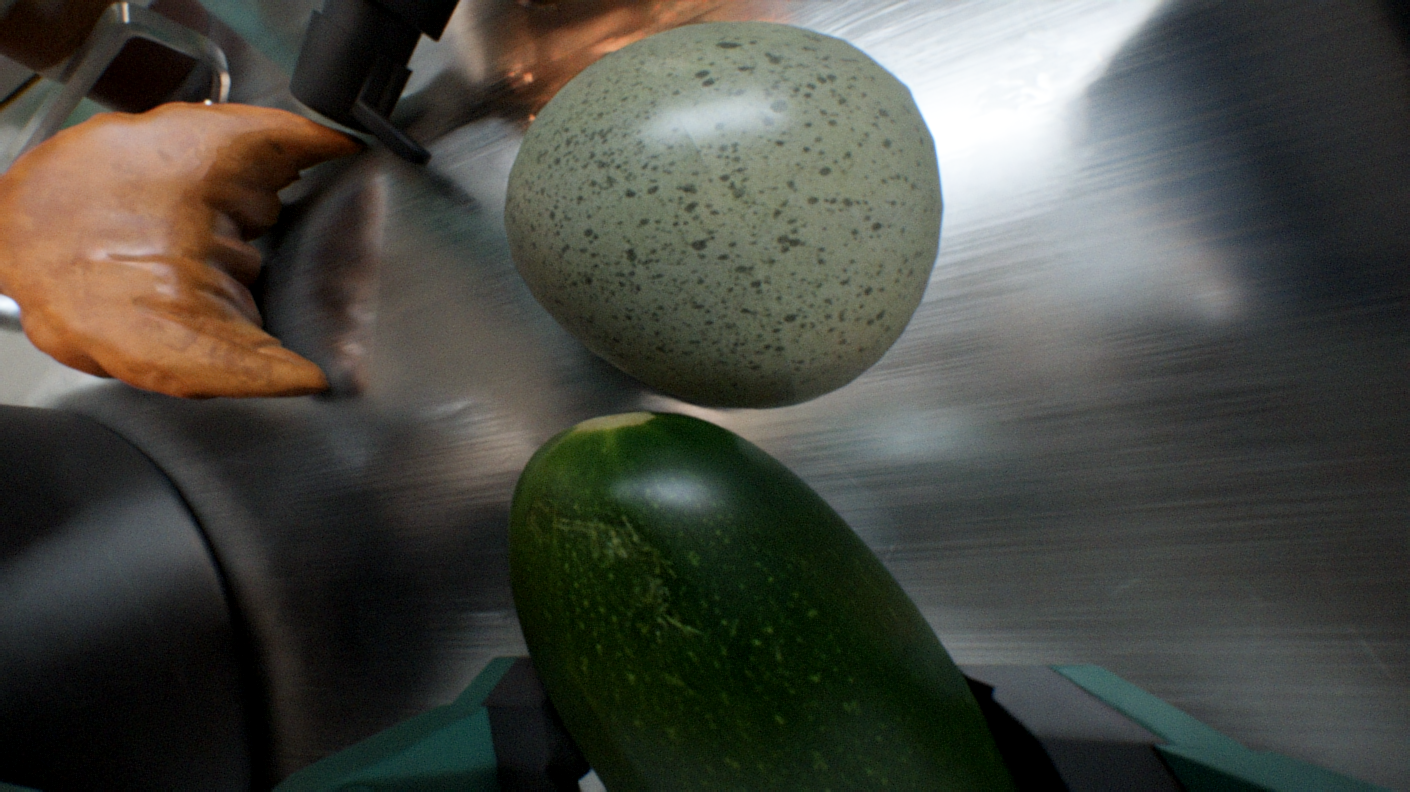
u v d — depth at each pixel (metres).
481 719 0.055
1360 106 0.063
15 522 0.099
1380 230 0.061
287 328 0.138
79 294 0.098
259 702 0.118
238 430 0.139
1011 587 0.068
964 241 0.078
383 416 0.119
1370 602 0.056
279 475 0.129
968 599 0.070
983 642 0.068
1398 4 0.063
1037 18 0.079
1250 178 0.066
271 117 0.120
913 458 0.075
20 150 0.170
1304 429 0.060
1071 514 0.067
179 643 0.105
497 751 0.055
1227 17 0.070
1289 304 0.063
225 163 0.114
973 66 0.082
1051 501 0.068
